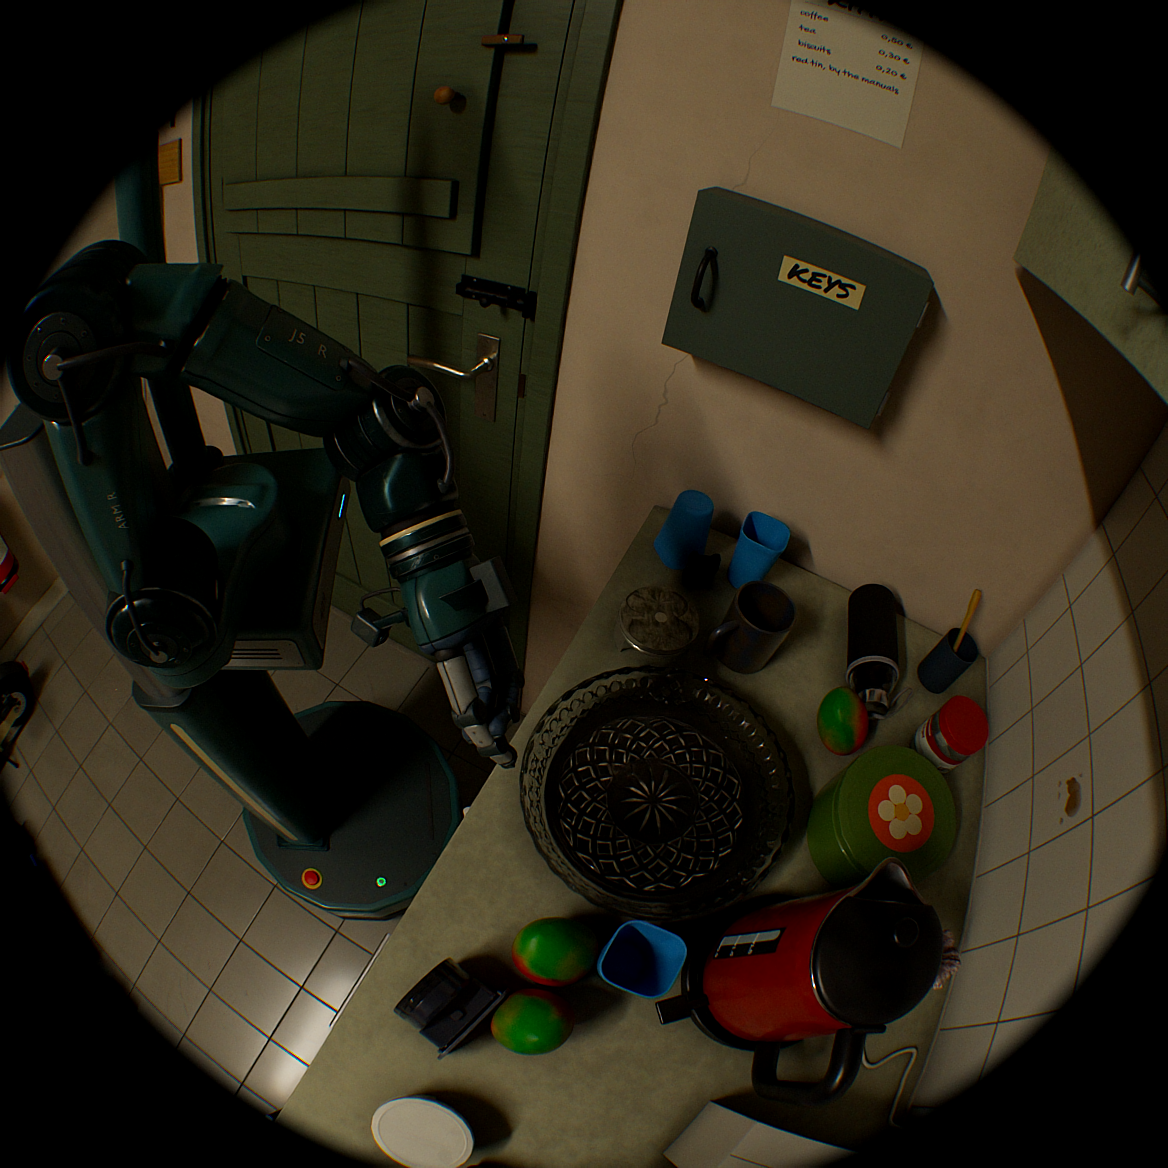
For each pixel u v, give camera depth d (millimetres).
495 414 924
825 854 530
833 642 762
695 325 601
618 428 842
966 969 434
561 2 398
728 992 381
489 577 358
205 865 1107
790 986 310
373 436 326
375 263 793
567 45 447
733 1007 372
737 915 486
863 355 537
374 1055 352
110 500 247
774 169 493
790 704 687
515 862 518
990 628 769
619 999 435
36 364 158
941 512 694
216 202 785
